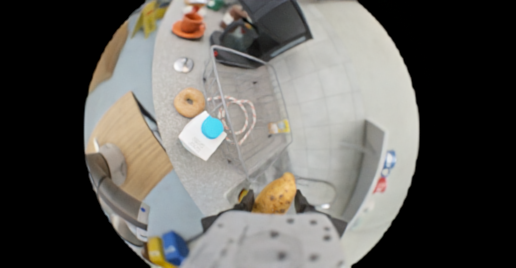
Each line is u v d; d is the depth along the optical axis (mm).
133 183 117
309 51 336
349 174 352
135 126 150
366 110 241
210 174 255
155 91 159
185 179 201
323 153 460
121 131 111
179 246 353
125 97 115
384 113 159
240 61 328
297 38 218
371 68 147
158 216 488
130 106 134
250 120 362
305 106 467
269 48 289
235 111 343
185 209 754
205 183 239
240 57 330
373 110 210
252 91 421
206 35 253
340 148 380
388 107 130
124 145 117
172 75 189
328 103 374
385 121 161
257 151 409
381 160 117
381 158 117
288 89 502
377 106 186
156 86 159
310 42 307
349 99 291
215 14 268
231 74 341
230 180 300
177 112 205
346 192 366
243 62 341
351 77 247
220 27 299
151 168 175
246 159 334
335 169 418
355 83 243
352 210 235
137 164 143
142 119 168
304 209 78
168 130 186
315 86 393
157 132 596
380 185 112
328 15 146
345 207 363
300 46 353
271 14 115
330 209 461
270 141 486
